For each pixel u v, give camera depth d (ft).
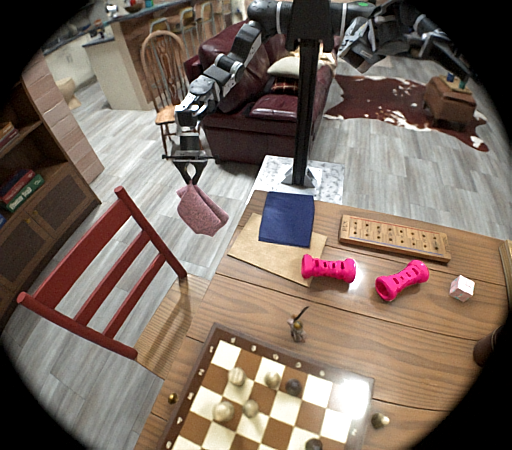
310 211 2.398
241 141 6.155
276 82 6.172
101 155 8.019
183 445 1.179
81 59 12.687
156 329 2.758
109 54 8.290
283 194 2.592
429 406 1.308
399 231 2.104
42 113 5.150
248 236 2.281
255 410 1.237
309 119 3.001
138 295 2.521
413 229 2.103
